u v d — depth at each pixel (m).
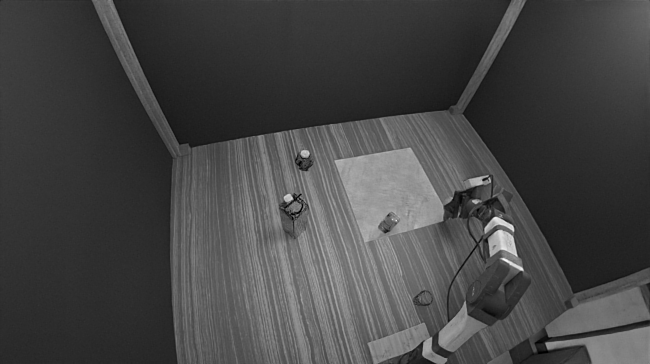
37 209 0.319
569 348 1.108
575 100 0.721
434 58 1.028
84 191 0.457
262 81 0.940
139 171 0.740
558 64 0.750
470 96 1.239
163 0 0.605
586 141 0.712
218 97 0.945
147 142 0.833
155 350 0.574
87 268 0.417
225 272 0.839
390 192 1.041
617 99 0.569
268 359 0.700
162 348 0.613
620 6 0.466
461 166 1.139
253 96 0.987
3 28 0.247
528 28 0.824
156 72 0.782
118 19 0.590
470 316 0.497
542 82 0.839
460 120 1.316
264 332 0.743
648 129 0.489
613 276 0.638
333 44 0.879
